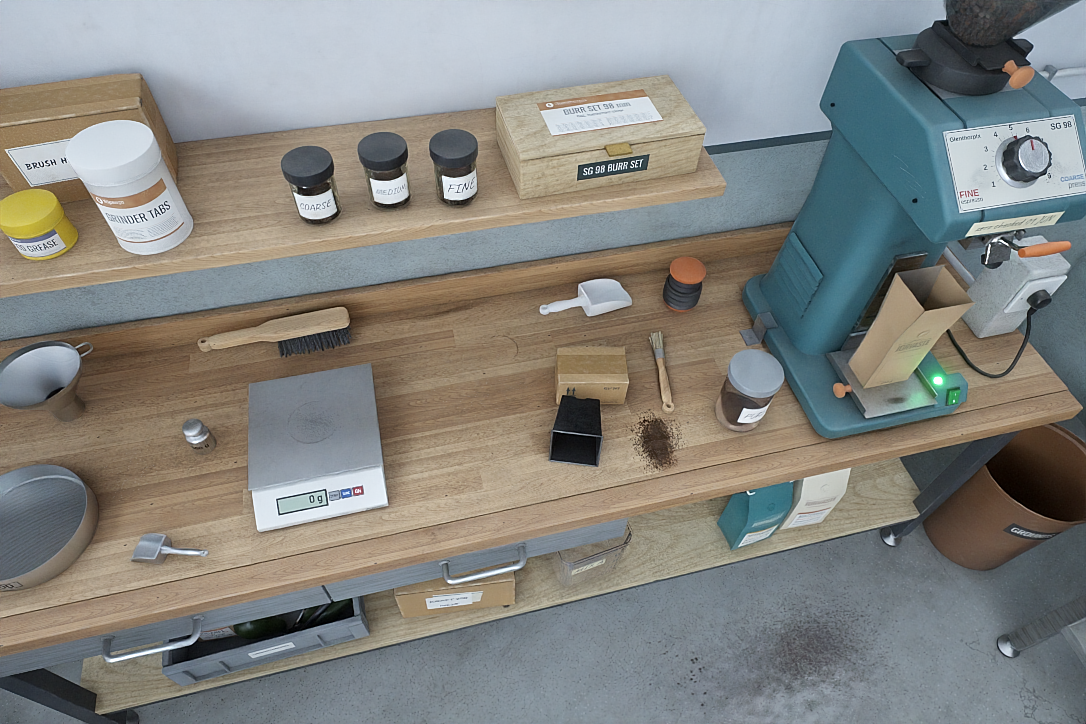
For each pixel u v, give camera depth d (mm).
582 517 1199
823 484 1634
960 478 1661
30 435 1258
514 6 1048
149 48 970
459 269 1447
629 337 1445
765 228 1559
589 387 1291
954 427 1337
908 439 1317
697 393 1365
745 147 1378
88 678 1512
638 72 1188
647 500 1222
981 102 980
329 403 1256
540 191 1022
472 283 1455
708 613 1842
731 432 1313
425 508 1198
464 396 1342
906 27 1250
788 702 1717
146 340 1358
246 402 1316
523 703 1695
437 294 1455
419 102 1132
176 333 1363
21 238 888
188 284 1306
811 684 1744
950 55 977
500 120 1049
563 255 1490
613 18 1101
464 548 1173
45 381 1259
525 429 1301
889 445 1308
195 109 1052
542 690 1714
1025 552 1977
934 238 965
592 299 1502
